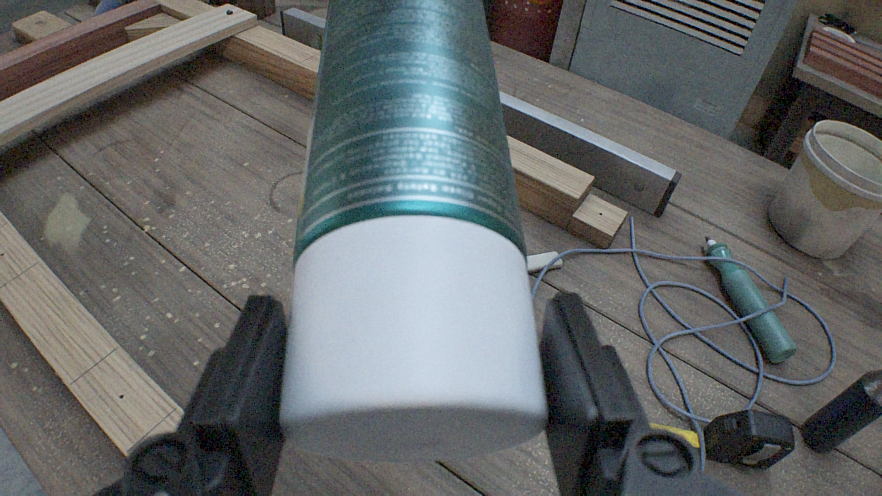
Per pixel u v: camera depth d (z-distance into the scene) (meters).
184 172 0.556
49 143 0.576
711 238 0.548
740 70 1.520
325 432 0.105
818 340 0.462
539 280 0.479
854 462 0.376
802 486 0.362
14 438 0.340
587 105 0.716
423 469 0.360
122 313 0.426
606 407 0.087
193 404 0.097
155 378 0.388
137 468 0.079
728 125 1.642
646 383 0.420
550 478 0.361
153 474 0.077
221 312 0.436
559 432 0.107
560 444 0.106
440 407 0.092
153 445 0.083
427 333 0.097
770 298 0.494
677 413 0.402
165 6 0.755
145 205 0.516
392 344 0.096
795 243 0.544
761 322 0.445
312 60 0.654
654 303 0.480
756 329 0.448
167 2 0.762
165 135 0.599
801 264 0.532
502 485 0.356
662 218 0.564
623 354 0.438
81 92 0.551
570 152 0.586
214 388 0.090
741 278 0.476
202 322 0.428
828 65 1.348
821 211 0.504
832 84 1.331
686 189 0.604
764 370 0.435
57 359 0.342
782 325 0.440
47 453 0.337
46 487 0.321
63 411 0.360
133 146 0.581
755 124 2.142
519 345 0.106
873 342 0.464
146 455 0.082
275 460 0.109
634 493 0.075
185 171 0.557
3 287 0.379
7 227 0.422
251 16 0.703
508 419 0.102
